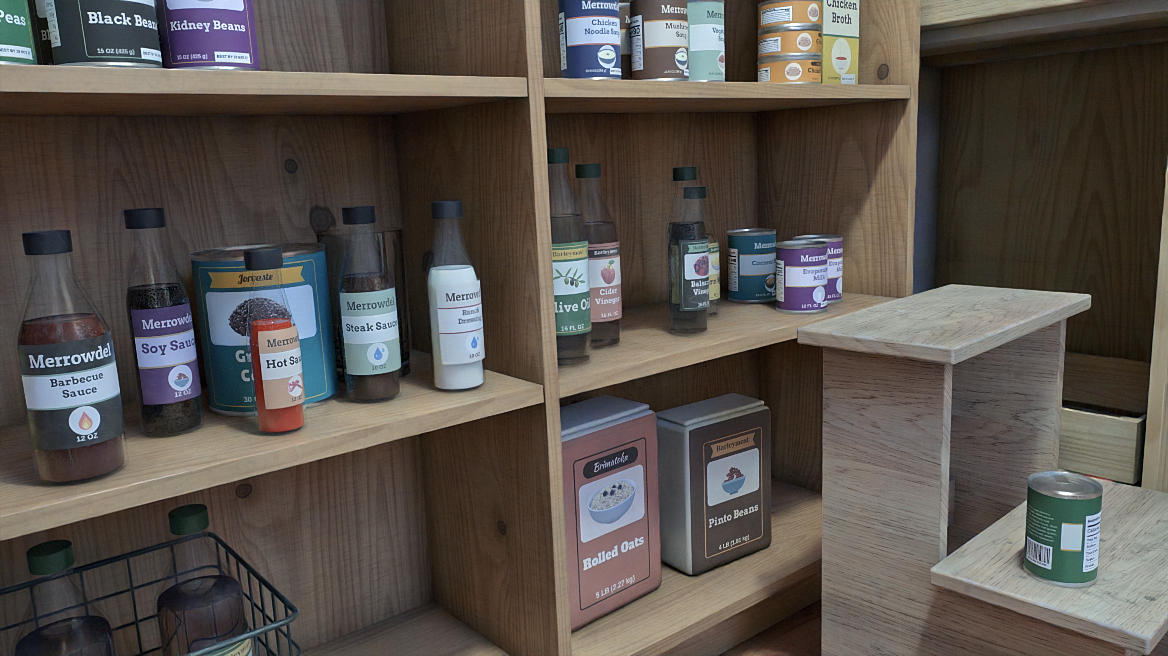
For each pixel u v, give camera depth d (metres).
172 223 0.984
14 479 0.741
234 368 0.888
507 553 1.079
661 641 1.132
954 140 1.895
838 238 1.366
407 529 1.218
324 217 1.091
